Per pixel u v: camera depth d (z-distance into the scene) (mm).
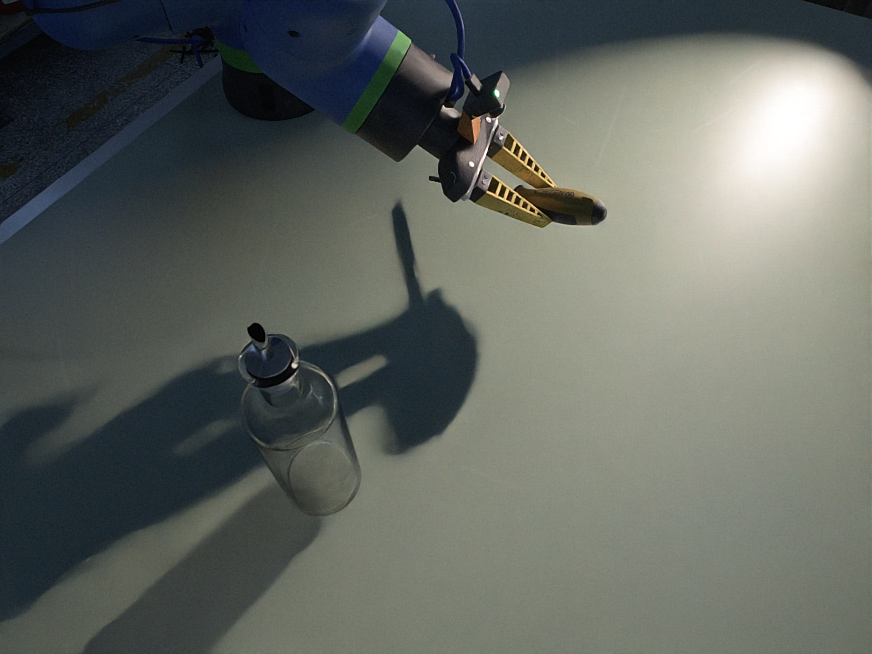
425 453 635
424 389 671
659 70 924
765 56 931
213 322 723
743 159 828
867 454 622
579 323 708
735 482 611
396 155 654
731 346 687
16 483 632
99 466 638
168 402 672
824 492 605
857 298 714
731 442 632
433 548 588
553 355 688
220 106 912
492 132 705
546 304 722
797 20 971
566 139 858
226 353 701
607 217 785
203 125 892
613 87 908
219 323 722
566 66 935
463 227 784
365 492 616
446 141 656
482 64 943
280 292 741
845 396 654
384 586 572
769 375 669
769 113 870
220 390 678
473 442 639
